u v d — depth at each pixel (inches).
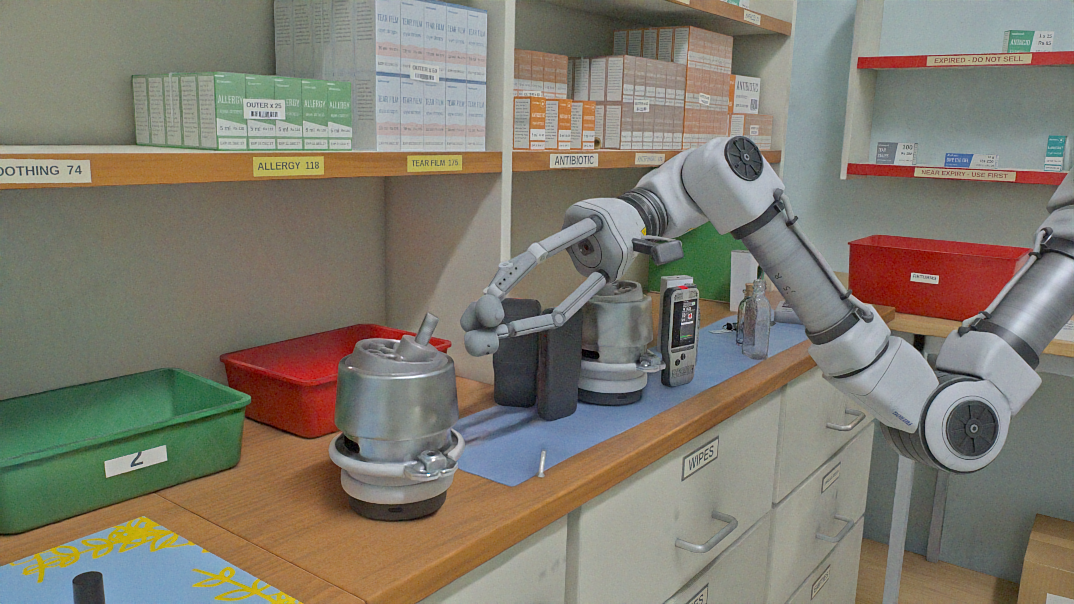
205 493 28.25
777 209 32.71
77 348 32.28
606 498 32.54
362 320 43.73
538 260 29.67
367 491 26.19
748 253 58.12
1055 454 76.98
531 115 41.02
